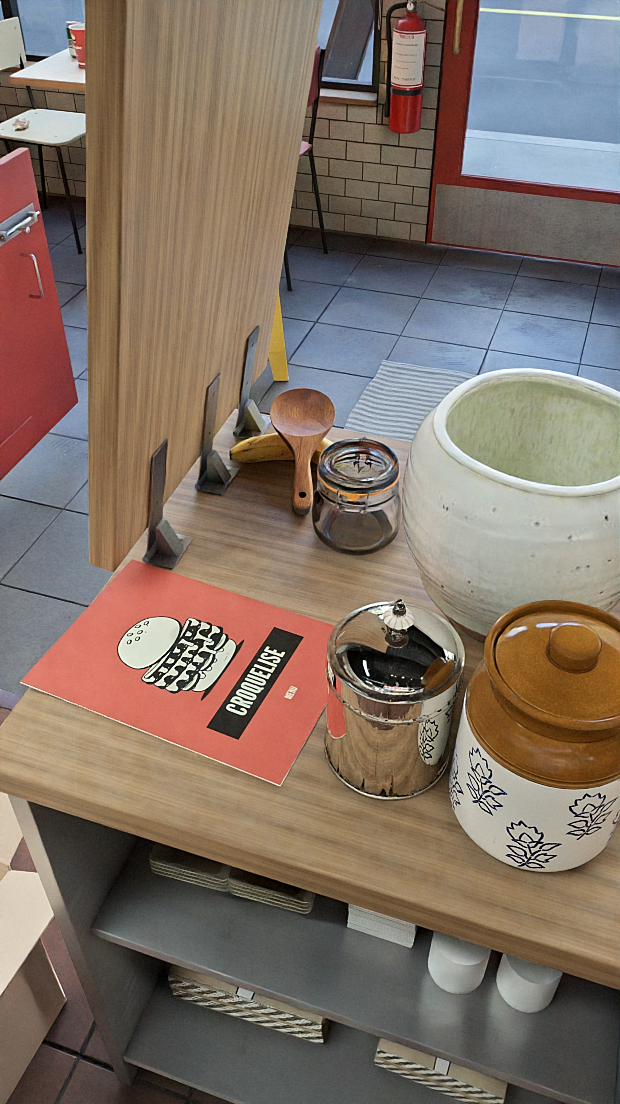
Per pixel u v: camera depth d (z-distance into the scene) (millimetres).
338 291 3670
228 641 978
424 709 748
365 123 3761
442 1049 1053
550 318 3482
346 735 796
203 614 1008
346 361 3240
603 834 746
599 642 676
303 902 1117
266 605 1019
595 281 3725
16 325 2491
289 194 1134
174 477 1085
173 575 1056
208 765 860
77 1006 1574
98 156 685
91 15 620
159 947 1144
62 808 861
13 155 2336
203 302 966
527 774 687
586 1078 1030
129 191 710
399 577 1055
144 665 952
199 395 1067
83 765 860
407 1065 1347
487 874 776
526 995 1056
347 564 1073
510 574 808
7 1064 1429
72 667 950
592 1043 1058
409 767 800
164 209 786
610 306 3557
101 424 859
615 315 3500
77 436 2888
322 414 1217
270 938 1153
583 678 674
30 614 2291
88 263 749
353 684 751
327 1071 1385
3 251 2369
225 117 845
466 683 935
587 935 735
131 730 891
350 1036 1422
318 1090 1365
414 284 3709
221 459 1186
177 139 761
